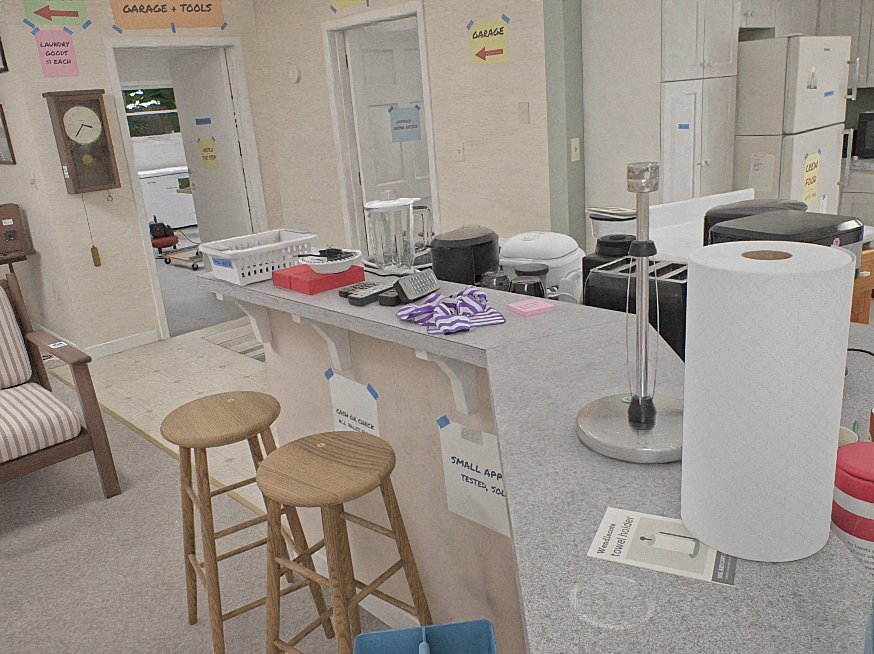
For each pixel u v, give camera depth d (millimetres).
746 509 697
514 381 1198
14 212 5003
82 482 3267
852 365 1559
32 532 2895
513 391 1159
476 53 3970
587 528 786
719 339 670
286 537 2248
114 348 5054
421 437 1859
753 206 1699
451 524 1863
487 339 1412
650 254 894
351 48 4930
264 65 5481
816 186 4121
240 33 5349
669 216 3126
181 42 5047
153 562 2633
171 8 4973
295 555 2568
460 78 4102
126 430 3780
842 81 4149
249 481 2246
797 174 3900
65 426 2974
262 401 2090
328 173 5248
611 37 3532
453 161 4311
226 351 4903
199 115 5857
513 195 4044
